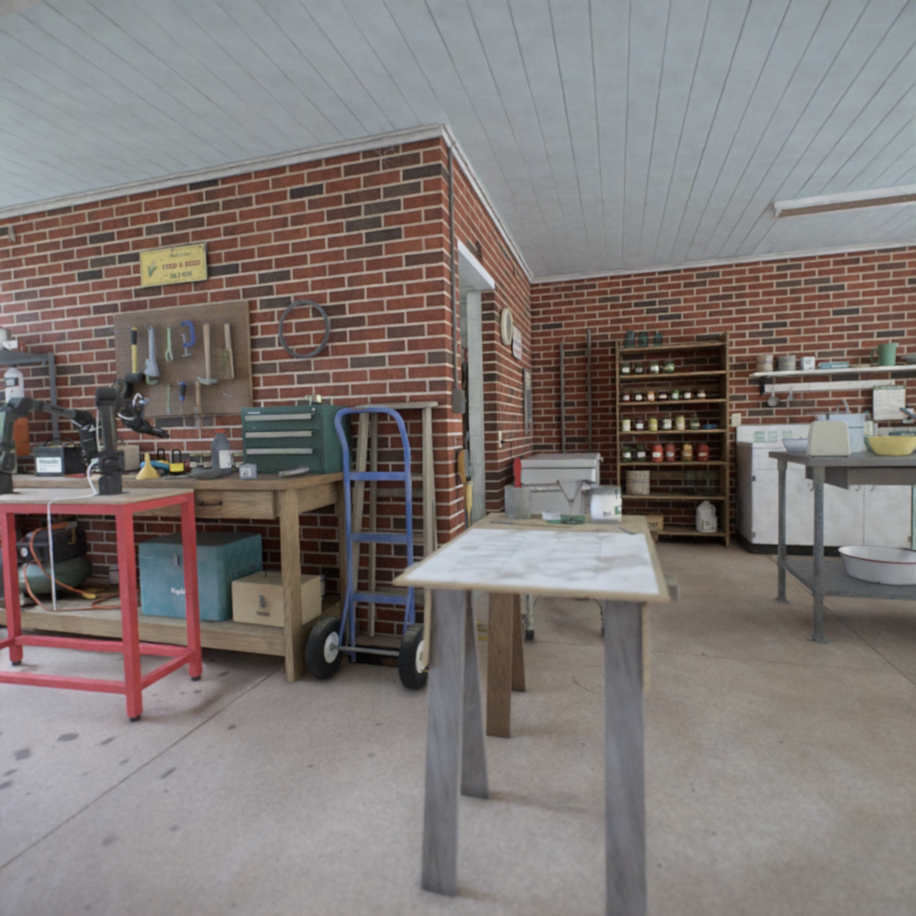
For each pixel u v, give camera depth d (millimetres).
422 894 1239
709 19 1947
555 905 1202
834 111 2546
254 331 2940
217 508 2346
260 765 1736
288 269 2863
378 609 2818
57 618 2679
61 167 2896
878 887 1228
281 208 2853
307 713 2051
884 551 2903
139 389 3159
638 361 5032
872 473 2670
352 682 2296
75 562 2992
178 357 3068
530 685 2231
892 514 4021
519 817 1476
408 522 2347
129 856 1372
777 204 3566
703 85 2327
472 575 1258
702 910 1181
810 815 1458
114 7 1828
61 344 3338
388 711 2051
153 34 1955
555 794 1565
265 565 3001
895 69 2252
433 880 1246
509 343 4003
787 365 4539
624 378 4827
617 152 2880
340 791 1601
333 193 2767
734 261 4745
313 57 2095
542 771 1671
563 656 2505
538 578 1220
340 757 1768
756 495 4272
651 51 2107
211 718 2032
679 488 4990
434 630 1331
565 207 3586
